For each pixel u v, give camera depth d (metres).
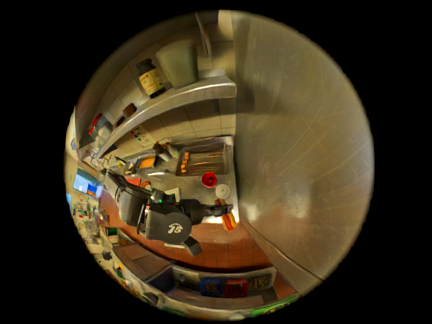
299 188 0.067
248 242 0.895
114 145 0.477
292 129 0.071
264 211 0.161
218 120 0.484
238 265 0.704
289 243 0.059
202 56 0.153
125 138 0.468
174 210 0.107
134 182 0.599
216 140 0.621
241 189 0.487
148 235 0.062
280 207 0.102
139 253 0.509
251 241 0.896
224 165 0.591
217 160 0.617
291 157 0.081
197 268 0.704
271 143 0.127
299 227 0.053
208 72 0.223
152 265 0.412
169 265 0.556
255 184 0.231
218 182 0.540
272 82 0.072
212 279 0.456
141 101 0.264
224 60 0.176
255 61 0.077
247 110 0.222
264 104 0.119
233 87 0.121
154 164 0.638
